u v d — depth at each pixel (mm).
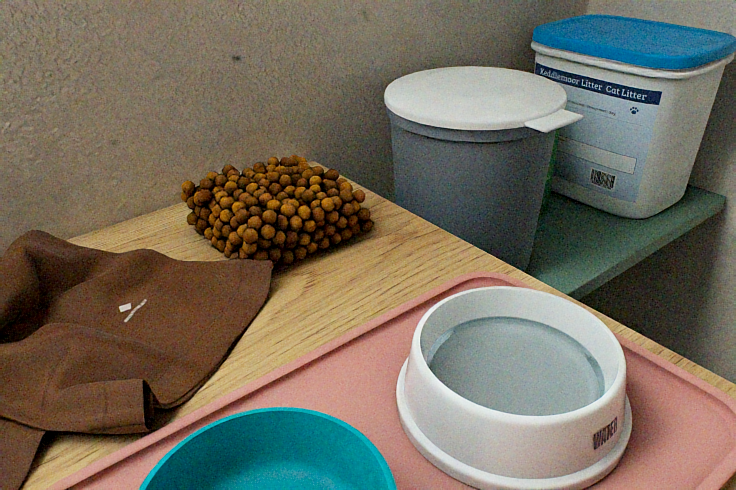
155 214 551
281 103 600
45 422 329
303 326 410
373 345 387
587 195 746
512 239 586
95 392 330
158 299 433
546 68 726
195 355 384
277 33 568
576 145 731
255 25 552
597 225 713
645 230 700
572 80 702
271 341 397
